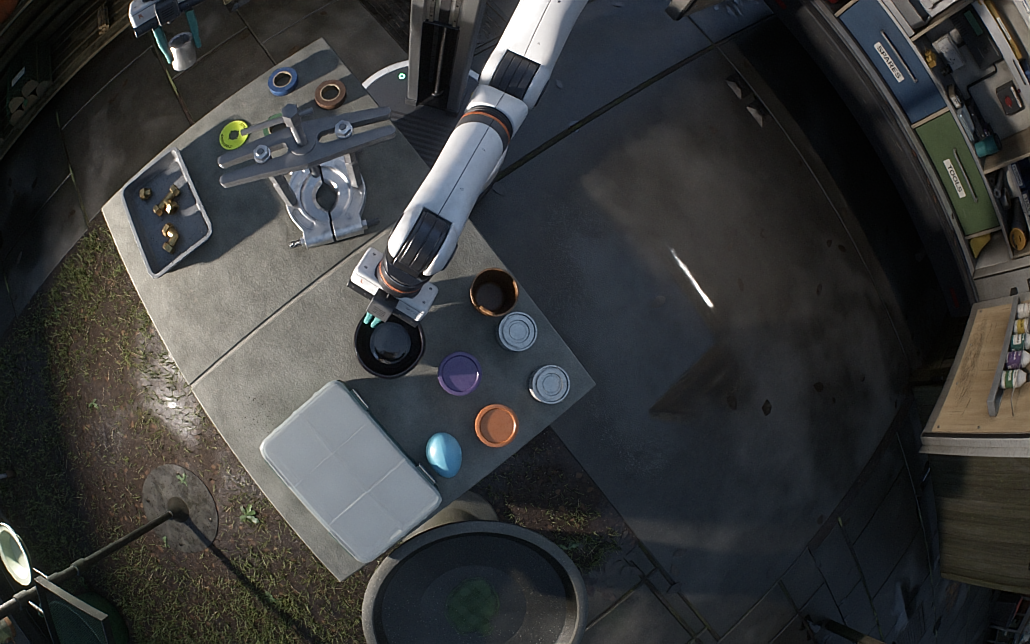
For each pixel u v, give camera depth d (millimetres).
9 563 584
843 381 1961
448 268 907
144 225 814
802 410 1901
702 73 2002
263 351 838
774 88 2080
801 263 1976
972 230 1513
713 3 1370
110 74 1557
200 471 1489
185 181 838
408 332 866
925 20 1164
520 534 962
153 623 1361
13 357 1350
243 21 1689
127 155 1555
